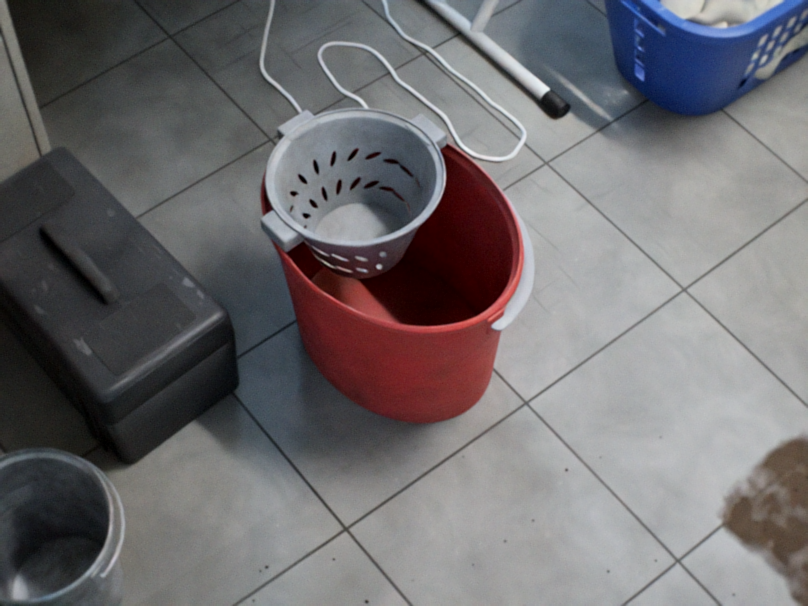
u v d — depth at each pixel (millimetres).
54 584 1683
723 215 2005
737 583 1673
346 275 1750
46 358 1746
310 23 2247
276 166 1698
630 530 1719
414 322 1901
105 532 1662
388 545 1715
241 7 2273
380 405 1793
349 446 1796
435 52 2197
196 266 1966
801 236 1981
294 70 2185
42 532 1696
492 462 1779
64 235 1753
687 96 2063
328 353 1763
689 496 1744
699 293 1925
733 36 1873
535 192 2033
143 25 2255
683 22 1886
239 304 1927
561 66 2182
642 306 1914
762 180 2043
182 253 1980
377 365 1696
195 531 1729
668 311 1909
